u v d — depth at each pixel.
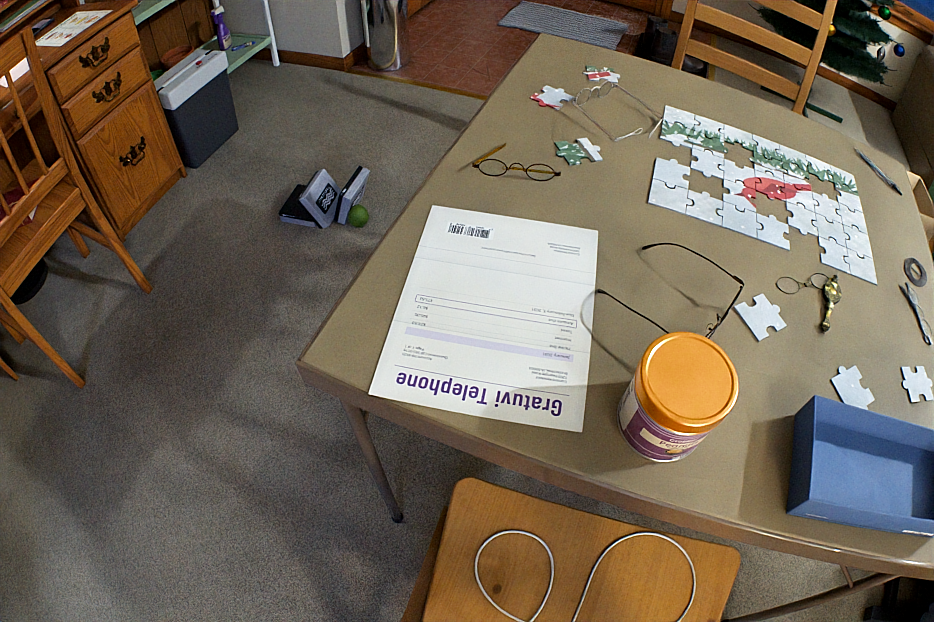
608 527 0.700
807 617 0.914
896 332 0.586
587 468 0.498
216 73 1.764
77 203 1.197
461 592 0.646
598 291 0.626
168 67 1.910
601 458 0.504
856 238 0.694
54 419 1.224
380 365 0.567
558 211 0.712
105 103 1.350
